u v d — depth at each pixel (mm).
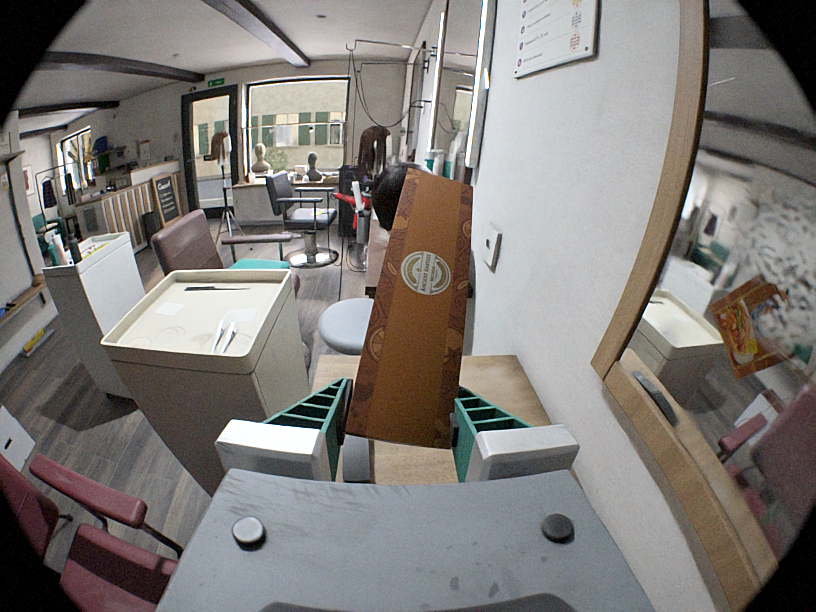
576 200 397
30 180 2181
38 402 871
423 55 1765
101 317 888
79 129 2584
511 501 50
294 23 1803
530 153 523
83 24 533
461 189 149
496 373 553
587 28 269
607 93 286
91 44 814
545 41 382
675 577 146
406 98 3188
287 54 2495
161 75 2105
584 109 342
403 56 3016
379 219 855
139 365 456
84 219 2101
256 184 3557
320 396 100
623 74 246
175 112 3079
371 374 101
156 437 1050
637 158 264
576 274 409
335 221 4034
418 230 131
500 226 690
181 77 2446
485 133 754
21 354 1065
